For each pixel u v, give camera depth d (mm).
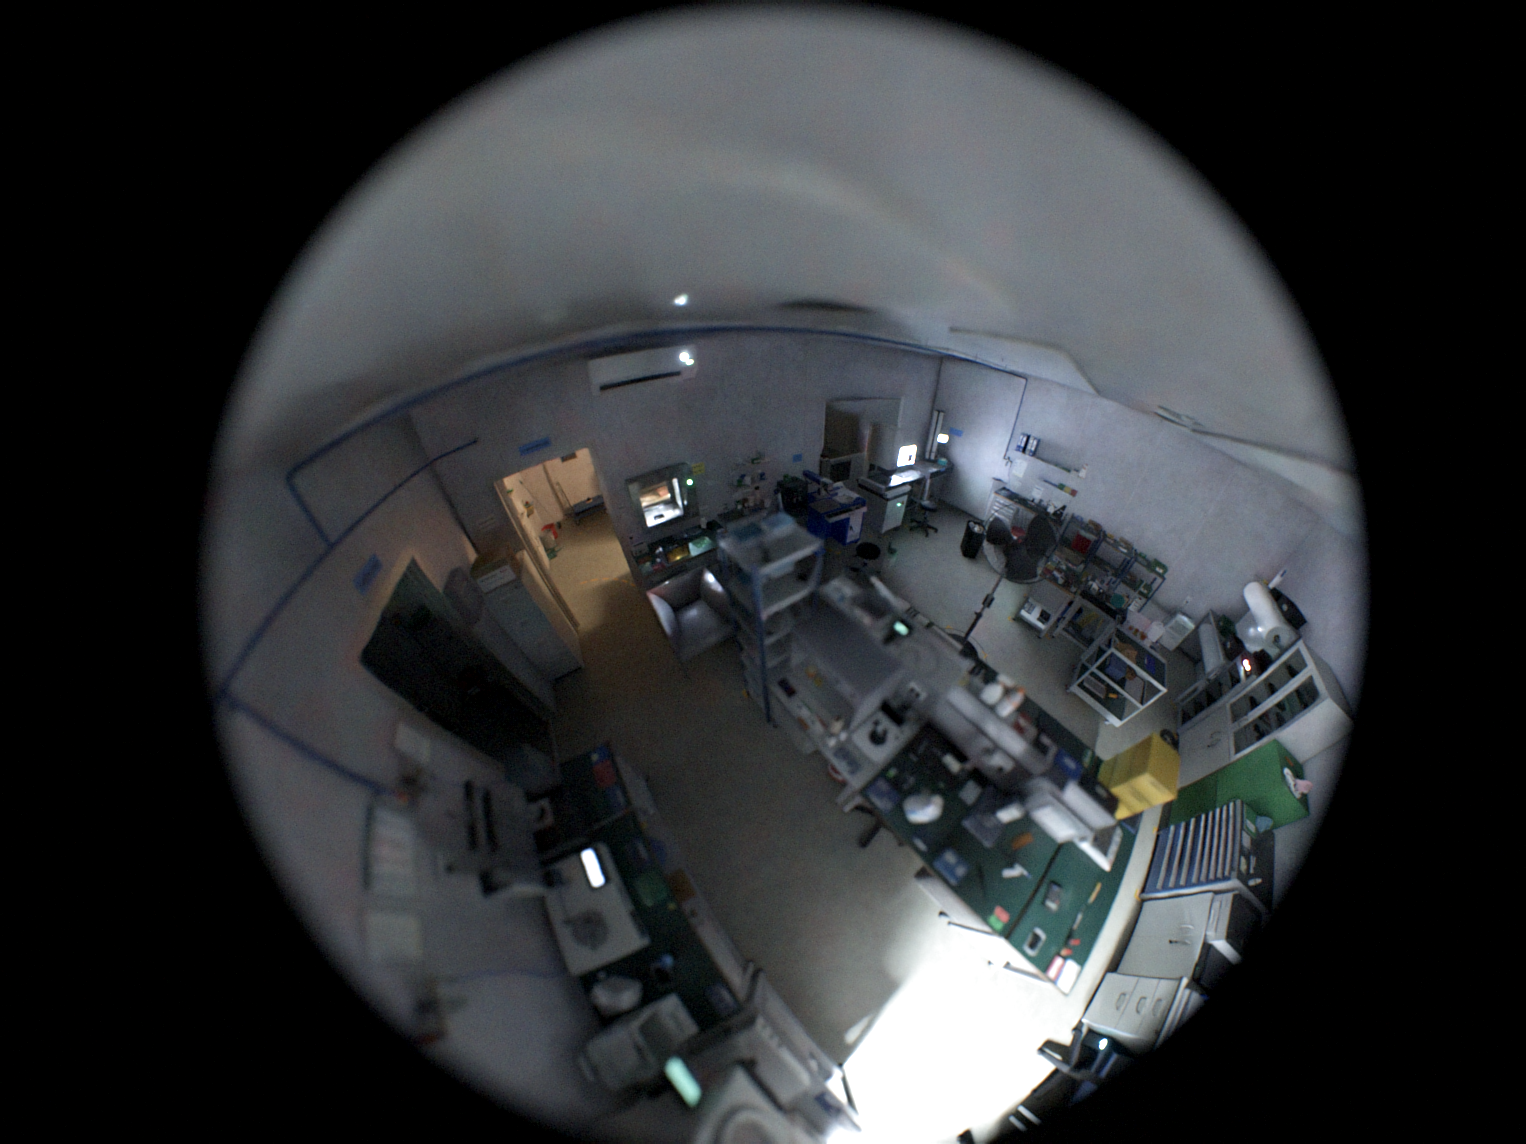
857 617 1631
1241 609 1754
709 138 119
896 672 1589
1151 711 2163
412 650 1938
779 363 3033
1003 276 389
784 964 1204
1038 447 3889
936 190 181
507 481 3324
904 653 1442
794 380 3273
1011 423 4090
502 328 563
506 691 2671
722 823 1955
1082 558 3629
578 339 1052
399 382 534
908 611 2525
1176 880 744
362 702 555
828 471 4497
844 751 1687
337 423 471
